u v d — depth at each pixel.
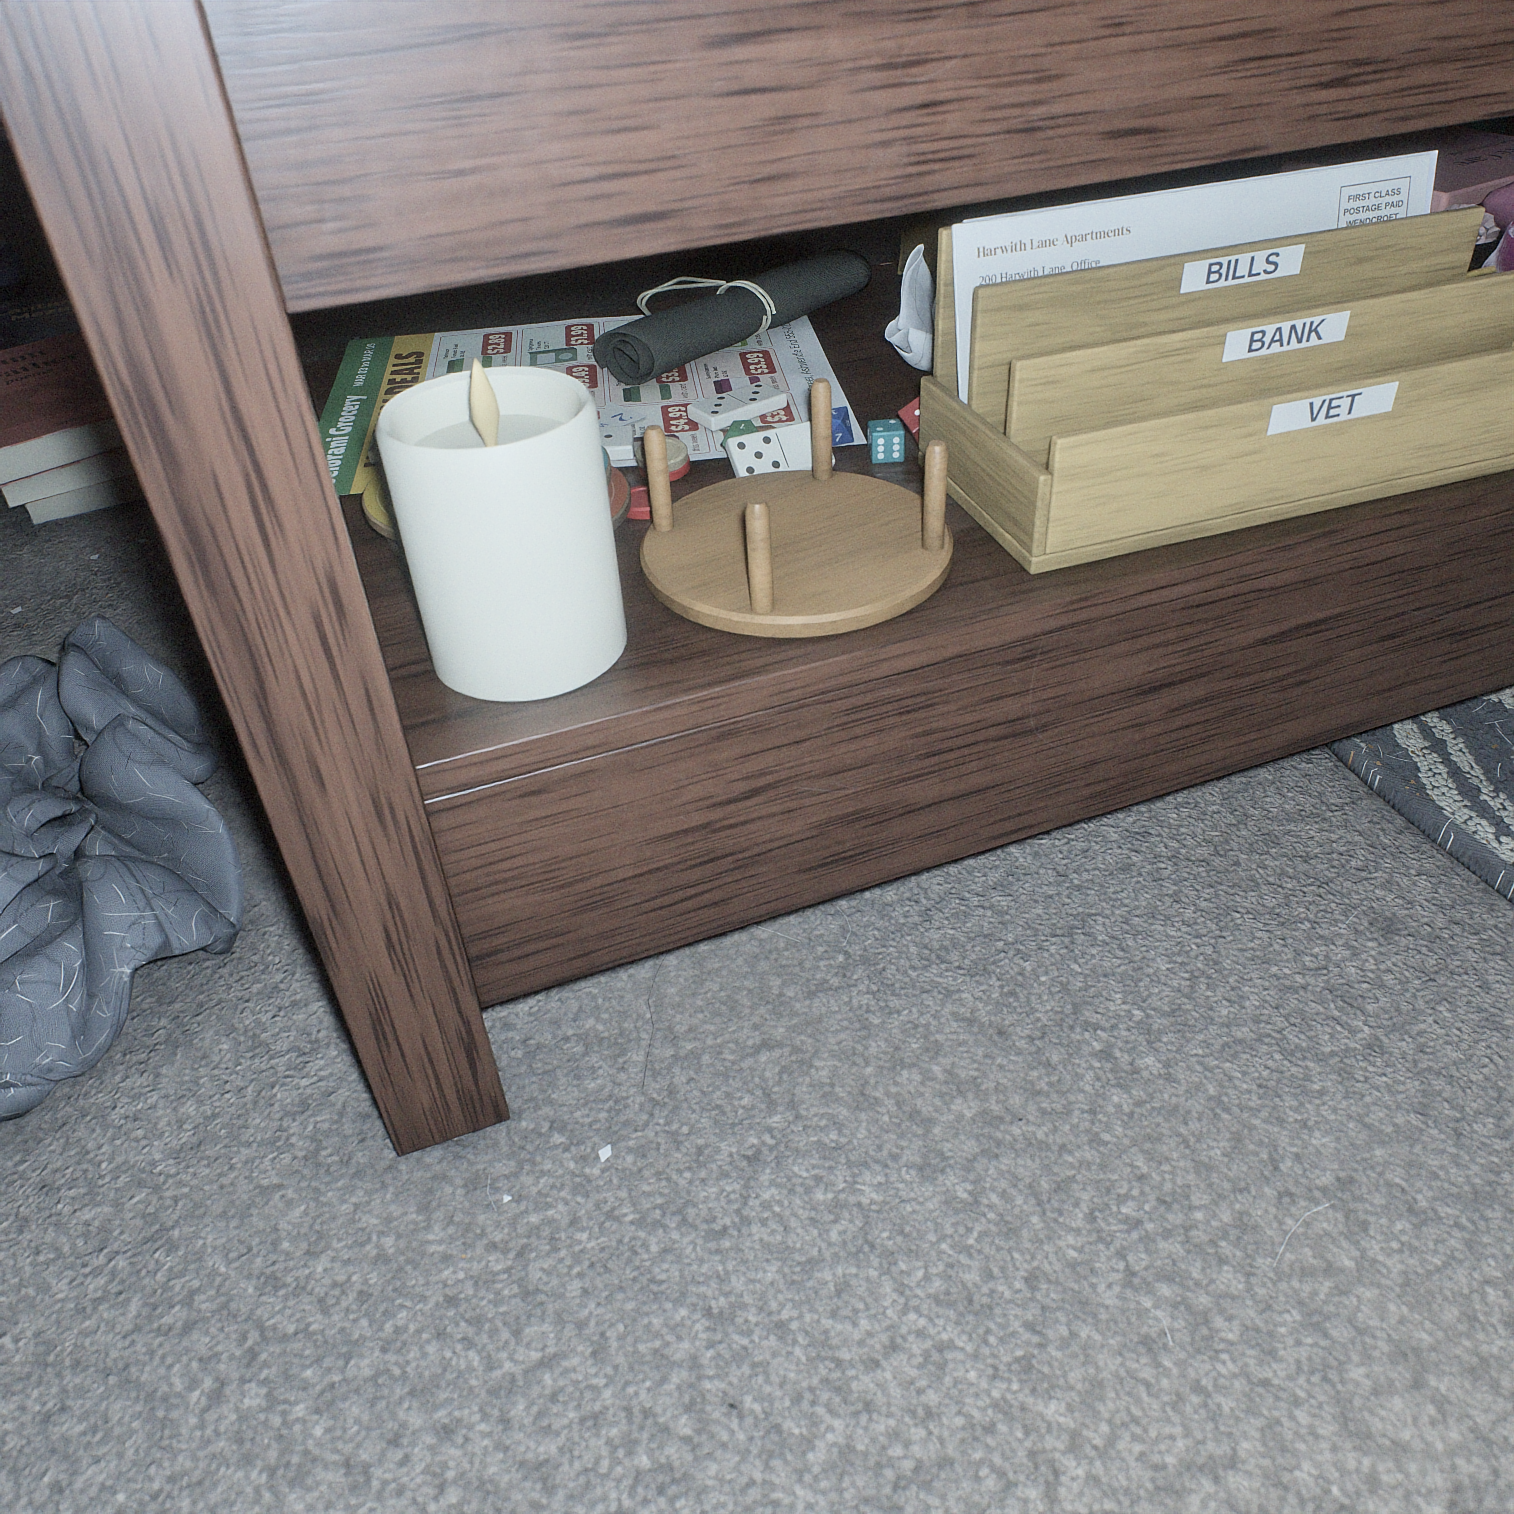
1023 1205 0.497
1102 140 0.391
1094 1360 0.448
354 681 0.389
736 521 0.539
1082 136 0.388
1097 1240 0.484
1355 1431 0.425
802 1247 0.487
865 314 0.767
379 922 0.446
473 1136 0.535
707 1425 0.436
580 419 0.417
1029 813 0.562
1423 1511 0.404
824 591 0.490
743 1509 0.414
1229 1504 0.409
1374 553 0.548
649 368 0.679
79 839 0.639
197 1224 0.508
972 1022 0.571
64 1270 0.495
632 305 1.383
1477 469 0.556
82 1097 0.561
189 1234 0.504
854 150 0.365
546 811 0.461
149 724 0.701
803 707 0.478
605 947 0.512
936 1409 0.437
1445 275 0.578
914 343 0.642
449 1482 0.425
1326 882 0.630
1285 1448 0.421
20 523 1.025
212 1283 0.487
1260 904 0.620
